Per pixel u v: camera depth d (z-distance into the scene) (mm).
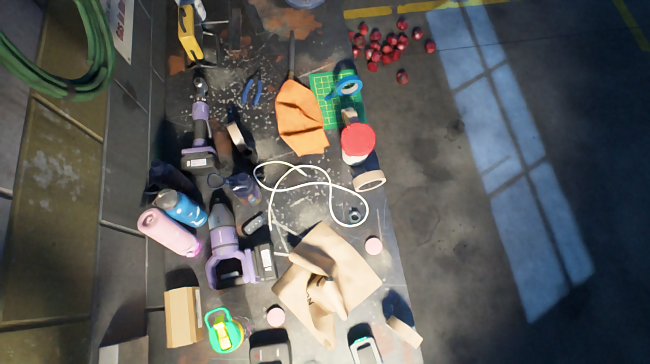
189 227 988
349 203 1018
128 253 782
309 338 889
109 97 798
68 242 593
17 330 468
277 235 983
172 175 882
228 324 717
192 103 1133
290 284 908
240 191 862
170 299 862
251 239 978
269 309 913
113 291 702
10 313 461
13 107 517
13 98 520
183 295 866
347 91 1130
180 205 834
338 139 1091
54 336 530
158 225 787
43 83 483
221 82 1163
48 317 525
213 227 914
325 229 980
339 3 1292
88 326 611
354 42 2295
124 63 896
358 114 1120
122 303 727
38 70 477
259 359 830
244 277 889
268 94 1147
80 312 596
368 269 946
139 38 1011
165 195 804
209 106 1129
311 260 883
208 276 886
